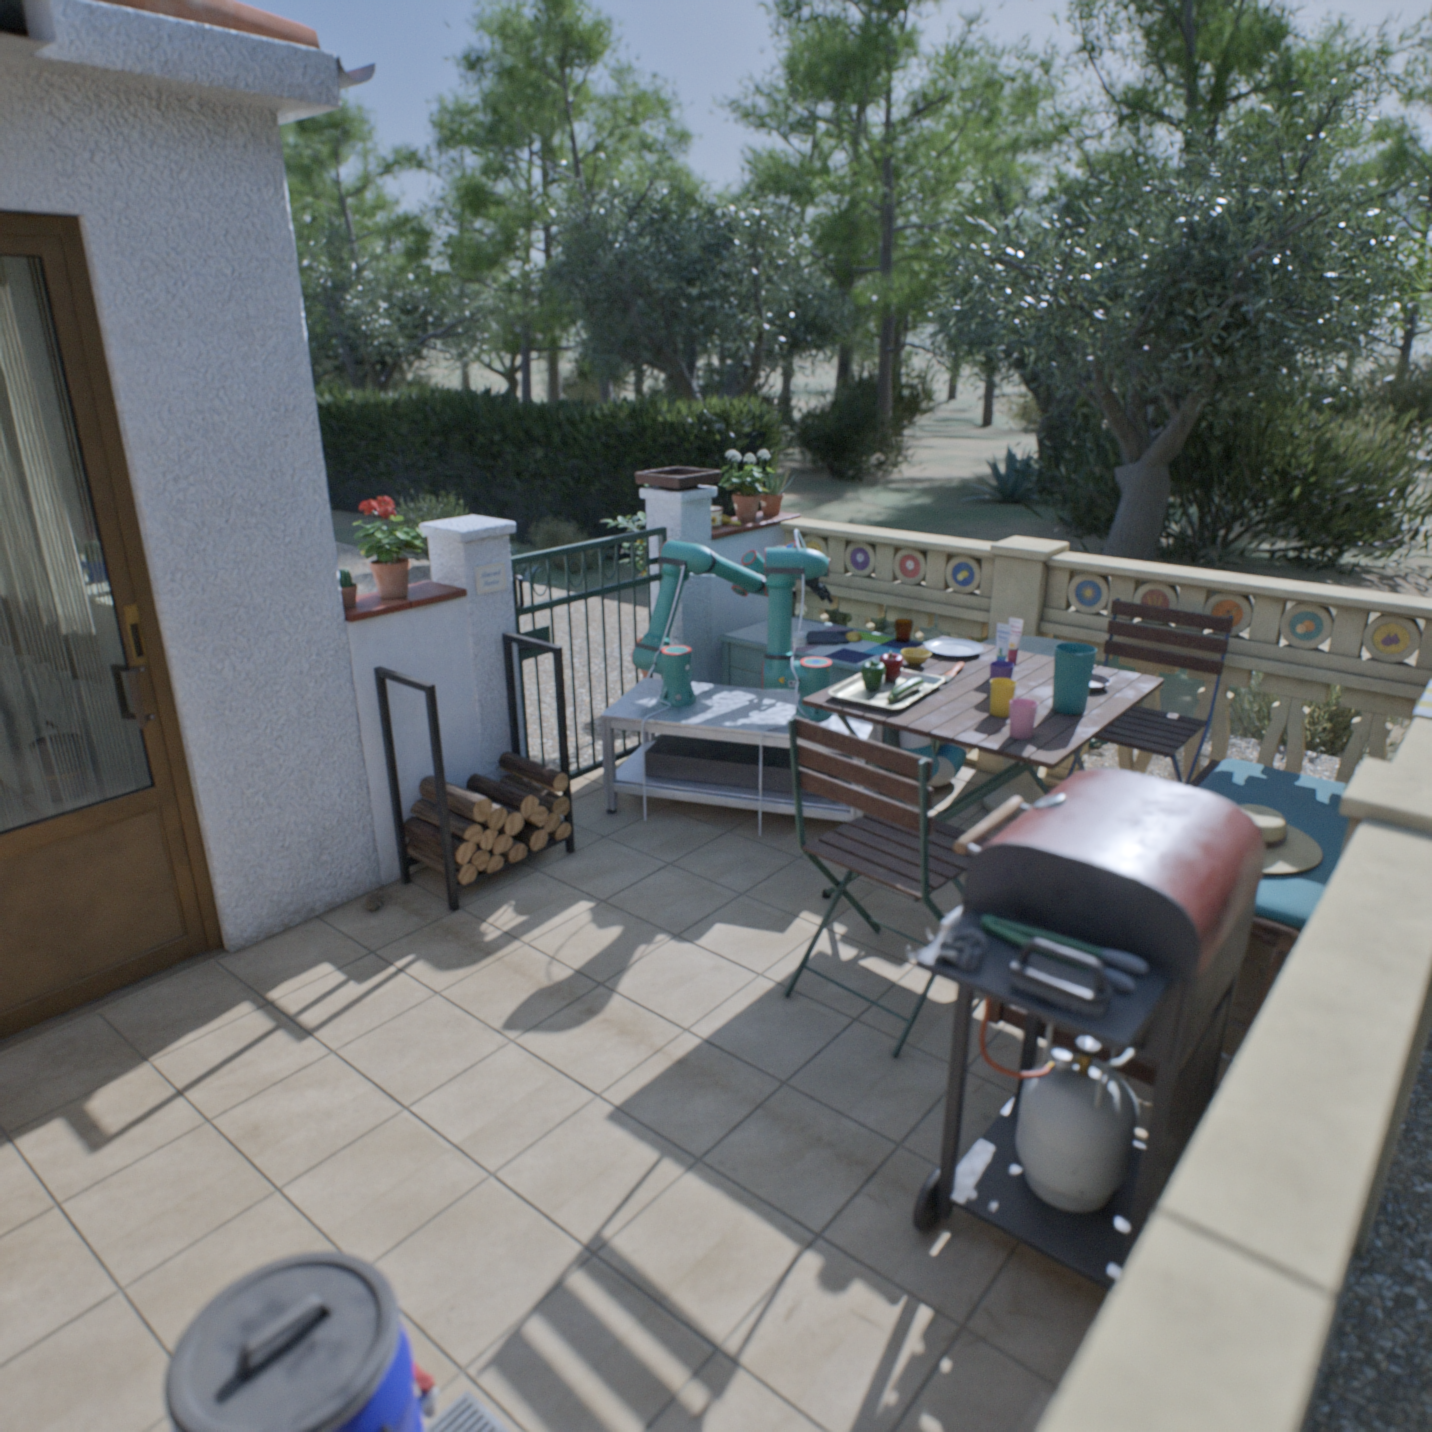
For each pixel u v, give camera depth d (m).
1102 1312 1.985
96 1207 2.235
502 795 3.566
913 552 4.466
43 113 2.337
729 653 4.597
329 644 3.197
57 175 2.383
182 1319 1.977
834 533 4.652
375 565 3.339
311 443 3.008
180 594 2.813
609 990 2.979
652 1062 2.682
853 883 3.556
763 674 3.835
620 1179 2.308
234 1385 1.330
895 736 4.239
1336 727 4.909
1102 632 3.989
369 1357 1.361
